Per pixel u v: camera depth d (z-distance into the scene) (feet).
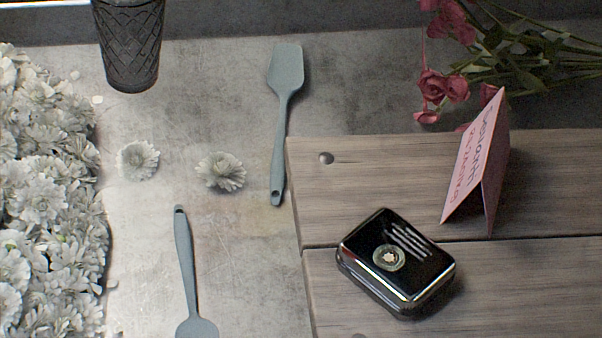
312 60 4.957
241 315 4.259
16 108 4.349
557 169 4.531
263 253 4.411
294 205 4.353
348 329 4.054
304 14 4.976
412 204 4.376
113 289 4.291
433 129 4.785
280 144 4.650
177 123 4.731
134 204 4.503
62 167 4.375
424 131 4.777
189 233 4.405
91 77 4.841
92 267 4.209
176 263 4.367
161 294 4.290
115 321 4.218
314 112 4.801
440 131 4.781
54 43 4.923
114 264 4.350
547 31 4.861
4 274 4.025
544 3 5.093
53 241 4.195
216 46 4.971
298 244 4.301
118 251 4.382
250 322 4.245
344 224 4.298
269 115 4.779
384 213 4.201
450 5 4.528
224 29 4.983
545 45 4.793
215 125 4.736
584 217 4.414
